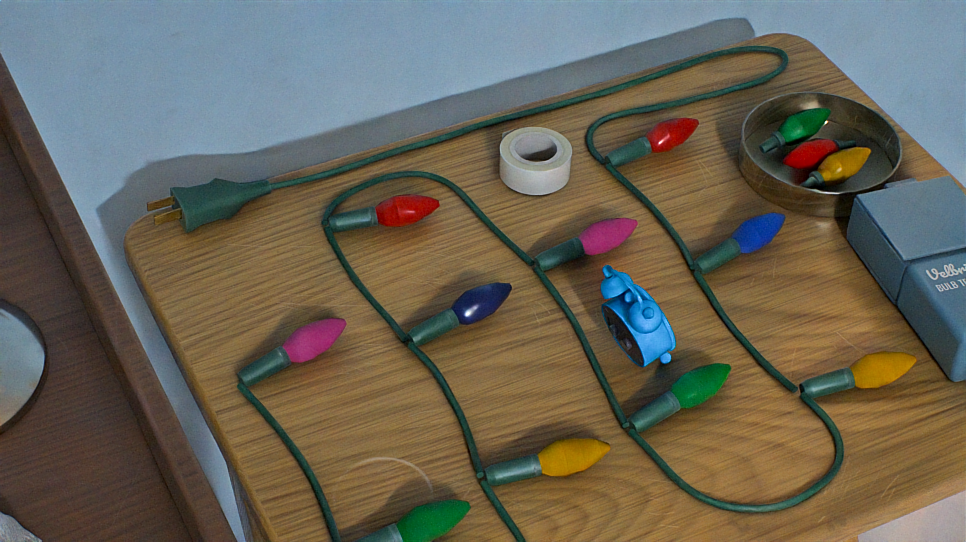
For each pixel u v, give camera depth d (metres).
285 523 0.828
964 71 1.395
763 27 1.248
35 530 0.697
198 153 1.080
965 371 0.900
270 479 0.848
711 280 0.961
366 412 0.882
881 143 1.047
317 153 1.126
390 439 0.869
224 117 1.071
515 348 0.918
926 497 0.856
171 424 0.703
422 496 0.842
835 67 1.110
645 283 0.957
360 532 0.825
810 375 0.909
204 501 0.675
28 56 0.976
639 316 0.870
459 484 0.849
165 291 0.943
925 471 0.863
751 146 1.047
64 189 0.809
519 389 0.896
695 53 1.232
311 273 0.956
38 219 0.835
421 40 1.104
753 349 0.917
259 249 0.970
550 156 1.026
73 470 0.720
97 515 0.703
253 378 0.887
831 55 1.304
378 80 1.109
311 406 0.884
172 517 0.703
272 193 1.005
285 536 0.822
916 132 1.419
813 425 0.883
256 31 1.039
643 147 1.028
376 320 0.931
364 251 0.971
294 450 0.857
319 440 0.867
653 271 0.965
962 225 0.948
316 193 1.006
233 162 1.098
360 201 1.002
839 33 1.291
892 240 0.938
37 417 0.741
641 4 1.175
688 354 0.918
